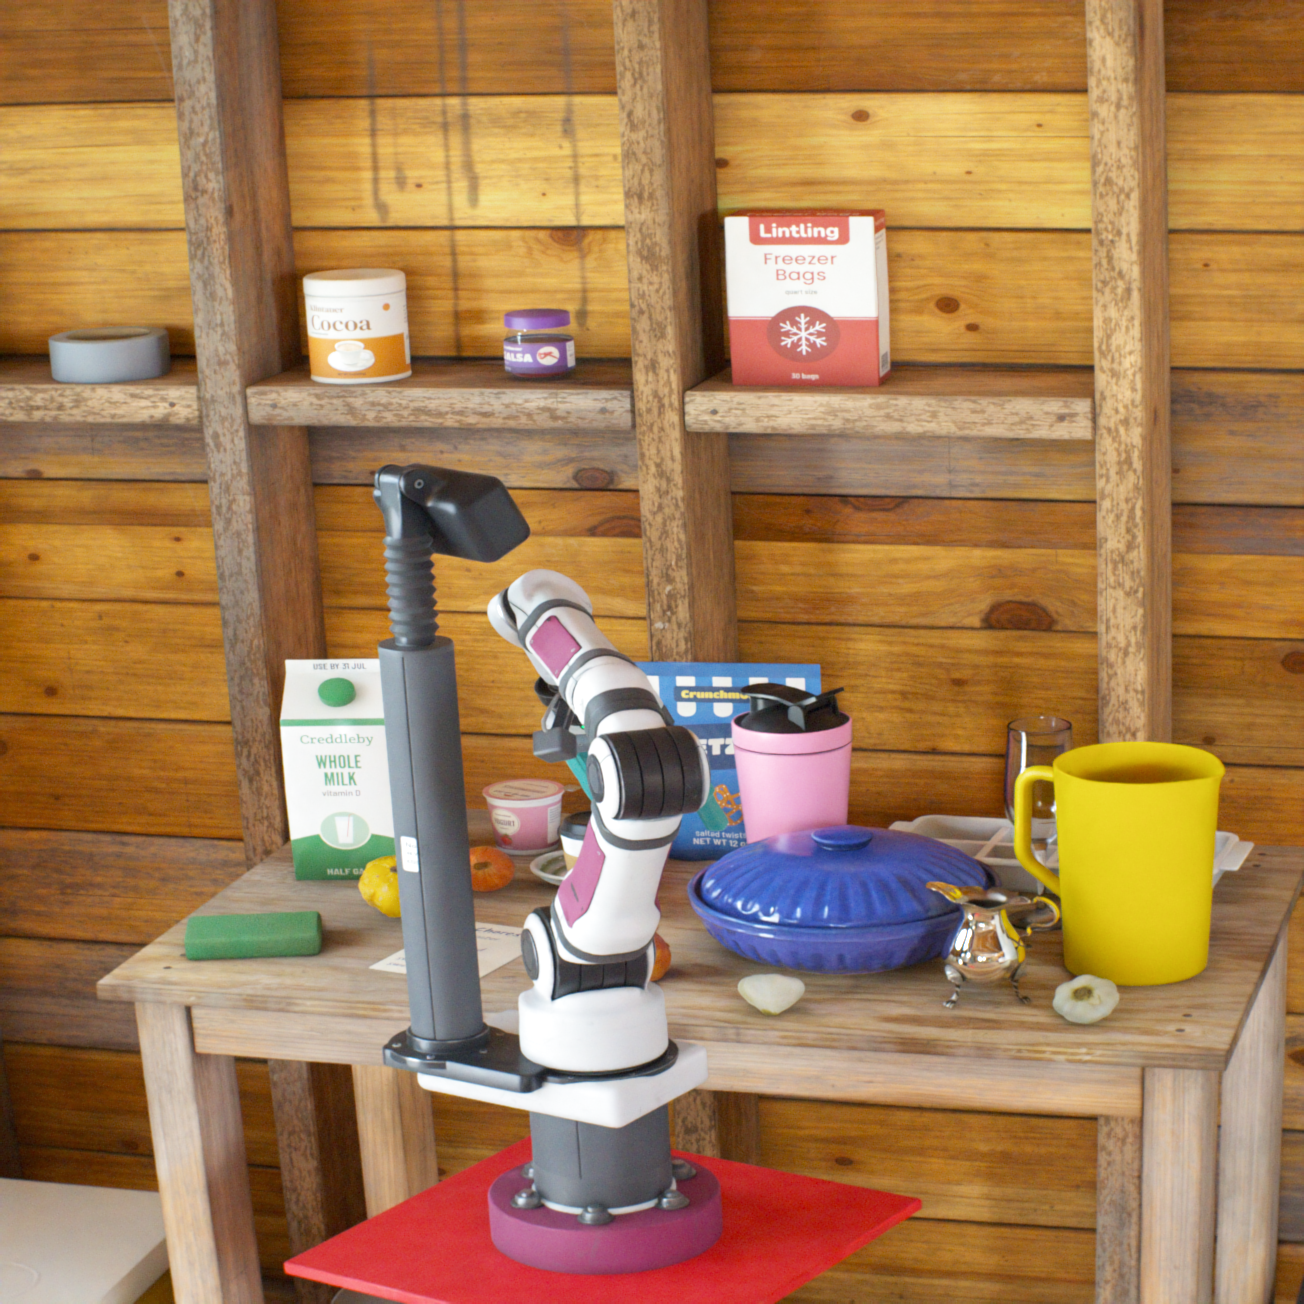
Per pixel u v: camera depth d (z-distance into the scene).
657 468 3.188
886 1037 2.704
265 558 3.346
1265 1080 3.139
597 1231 2.554
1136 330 3.025
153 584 3.538
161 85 3.346
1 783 3.671
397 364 3.278
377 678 3.114
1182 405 3.189
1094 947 2.791
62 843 3.677
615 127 3.240
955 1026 2.718
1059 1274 3.540
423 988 2.575
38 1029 3.769
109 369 3.321
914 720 3.370
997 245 3.184
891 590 3.329
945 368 3.238
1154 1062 2.650
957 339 3.226
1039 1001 2.768
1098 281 3.018
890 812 3.410
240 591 3.346
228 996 2.851
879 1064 2.747
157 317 3.433
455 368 3.334
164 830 3.637
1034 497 3.258
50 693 3.616
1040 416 3.076
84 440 3.501
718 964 2.884
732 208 3.238
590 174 3.263
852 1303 3.618
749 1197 2.704
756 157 3.214
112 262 3.425
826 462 3.301
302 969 2.903
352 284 3.232
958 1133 3.515
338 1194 3.609
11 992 3.761
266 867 3.187
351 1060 2.876
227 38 3.182
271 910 3.062
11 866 3.704
